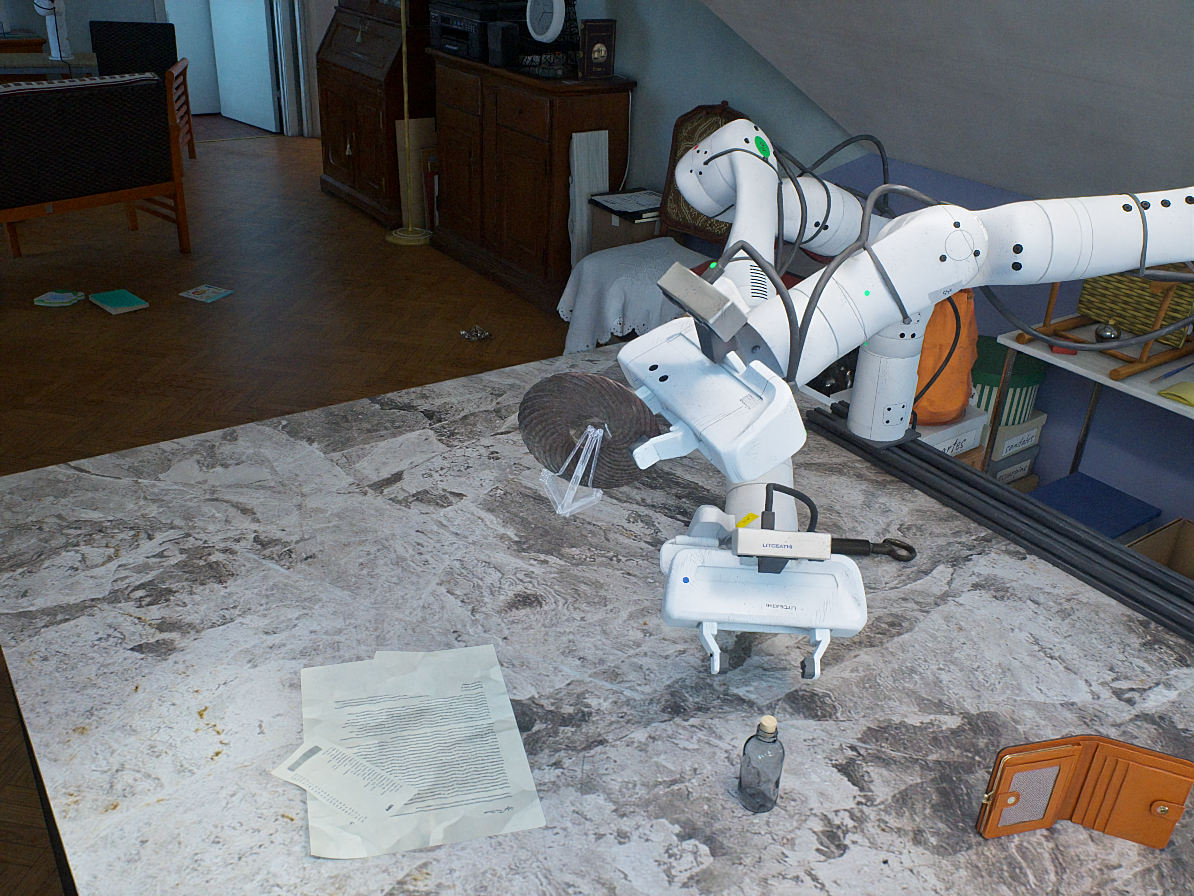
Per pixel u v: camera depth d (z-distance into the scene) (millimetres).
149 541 1406
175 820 1000
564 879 963
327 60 5825
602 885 960
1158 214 901
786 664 1249
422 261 5235
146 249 5182
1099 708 1208
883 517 1557
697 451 1711
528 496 1559
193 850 971
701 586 1058
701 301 811
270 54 7322
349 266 5113
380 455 1645
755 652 1265
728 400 828
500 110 4650
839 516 1554
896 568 1440
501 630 1278
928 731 1160
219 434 1679
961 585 1412
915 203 3497
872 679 1233
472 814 1024
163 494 1512
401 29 5338
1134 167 2709
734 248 837
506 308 4722
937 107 3079
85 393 3764
